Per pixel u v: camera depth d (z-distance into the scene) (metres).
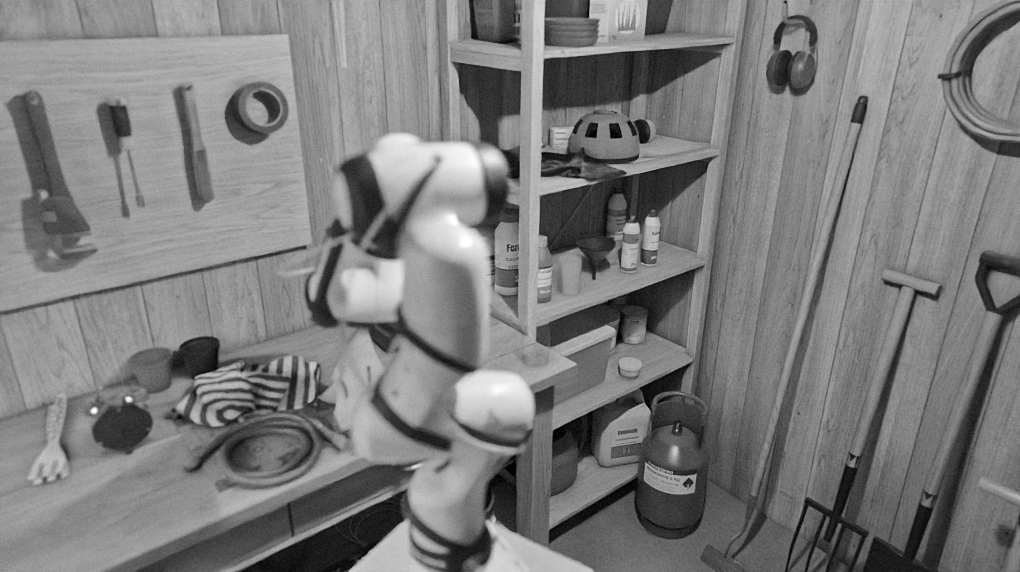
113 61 1.461
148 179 1.569
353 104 1.850
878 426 2.137
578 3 1.951
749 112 2.214
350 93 1.836
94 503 1.306
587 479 2.529
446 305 0.820
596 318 2.528
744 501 2.615
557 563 1.185
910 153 1.882
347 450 1.450
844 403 2.204
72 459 1.425
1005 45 1.672
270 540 1.415
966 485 1.983
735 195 2.325
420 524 1.006
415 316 0.841
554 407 2.251
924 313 1.954
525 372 1.744
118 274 1.591
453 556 1.018
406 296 0.842
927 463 2.051
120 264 1.587
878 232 1.996
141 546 1.207
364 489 1.530
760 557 2.372
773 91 2.136
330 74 1.786
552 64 2.235
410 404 0.904
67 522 1.262
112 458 1.428
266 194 1.746
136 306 1.665
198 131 1.567
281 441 1.470
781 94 2.119
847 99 1.974
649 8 2.167
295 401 1.602
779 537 2.458
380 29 1.834
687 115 2.396
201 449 1.413
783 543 2.432
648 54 2.429
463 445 0.956
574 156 2.051
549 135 2.320
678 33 2.280
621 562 2.343
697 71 2.325
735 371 2.500
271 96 1.650
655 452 2.349
